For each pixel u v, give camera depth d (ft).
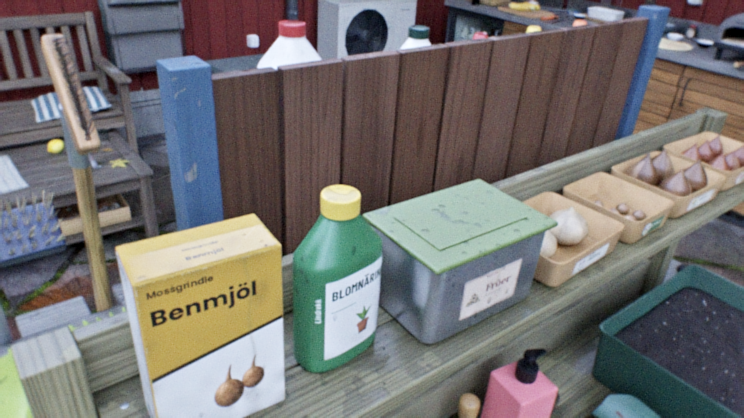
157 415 1.450
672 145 3.399
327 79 2.380
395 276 1.952
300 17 14.683
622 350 3.293
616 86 3.895
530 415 2.886
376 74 2.532
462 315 1.945
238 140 2.240
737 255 10.208
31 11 11.029
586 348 3.786
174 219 10.176
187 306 1.348
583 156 2.911
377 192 2.863
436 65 2.740
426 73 2.722
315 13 14.905
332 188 1.646
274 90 2.244
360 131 2.617
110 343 1.628
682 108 11.169
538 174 2.692
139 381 1.724
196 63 1.991
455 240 1.869
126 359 1.685
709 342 3.568
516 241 1.911
